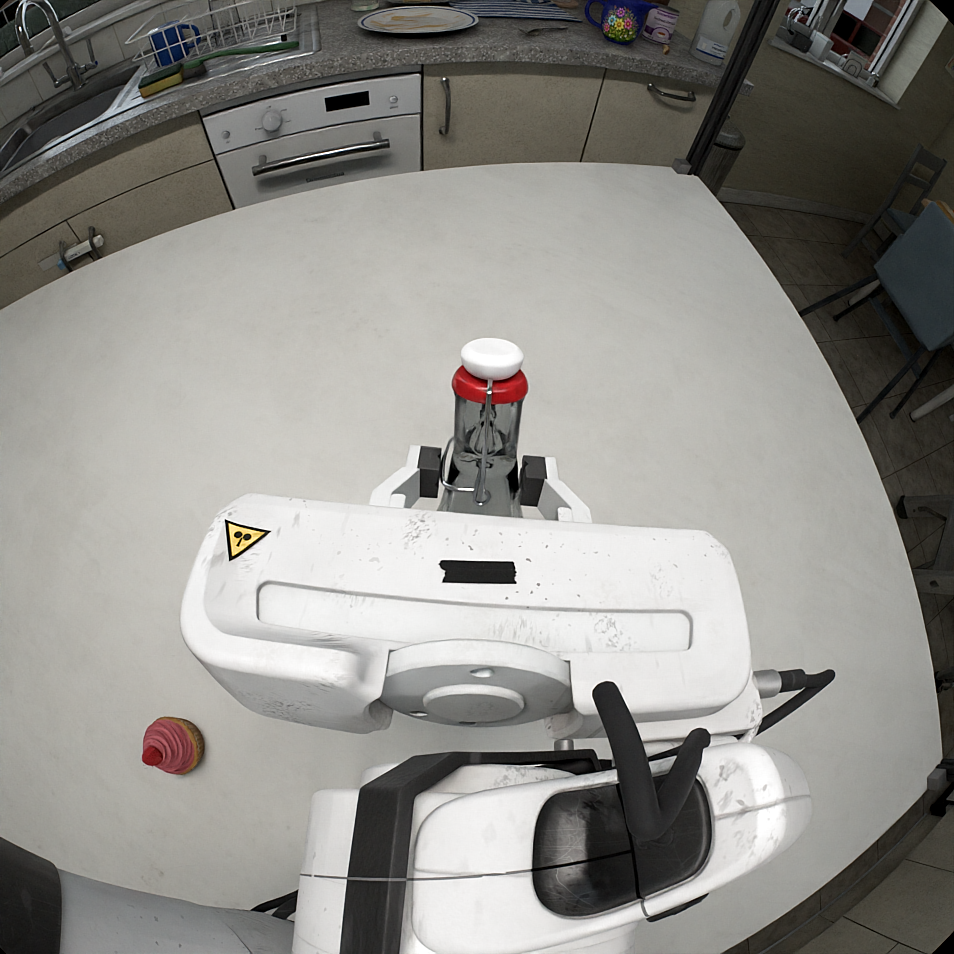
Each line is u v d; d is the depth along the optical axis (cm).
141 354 55.3
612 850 5.6
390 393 55.0
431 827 7.1
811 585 49.9
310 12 73.4
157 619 43.8
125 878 31.5
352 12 72.7
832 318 169.2
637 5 60.2
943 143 126.9
